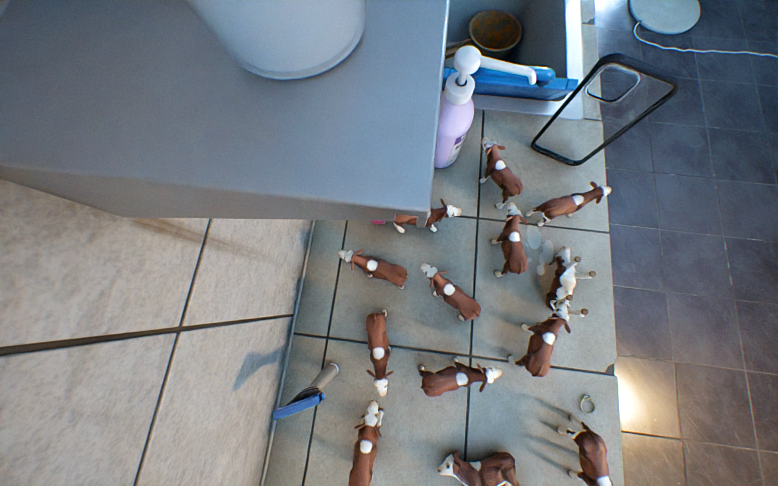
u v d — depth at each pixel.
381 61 0.082
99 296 0.128
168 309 0.167
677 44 1.510
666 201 1.302
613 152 1.363
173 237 0.165
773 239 1.255
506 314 0.373
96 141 0.077
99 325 0.129
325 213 0.087
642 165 1.346
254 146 0.076
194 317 0.190
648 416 1.096
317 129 0.077
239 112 0.079
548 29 0.547
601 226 0.400
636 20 1.544
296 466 0.335
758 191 1.309
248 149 0.076
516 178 0.357
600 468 0.284
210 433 0.222
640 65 0.266
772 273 1.220
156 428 0.169
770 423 1.086
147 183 0.076
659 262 1.236
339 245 0.397
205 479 0.222
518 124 0.440
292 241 0.341
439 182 0.419
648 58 1.490
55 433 0.117
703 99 1.428
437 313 0.374
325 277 0.387
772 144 1.365
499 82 0.379
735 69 1.468
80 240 0.118
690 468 1.054
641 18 1.527
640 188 1.318
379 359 0.310
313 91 0.080
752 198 1.301
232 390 0.247
